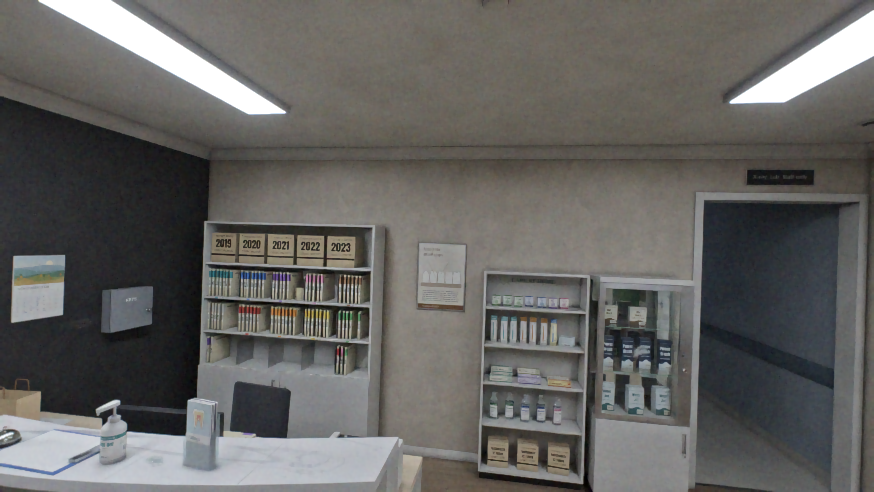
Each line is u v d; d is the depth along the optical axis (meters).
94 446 1.393
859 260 2.975
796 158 3.054
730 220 4.760
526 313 3.356
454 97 2.291
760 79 1.837
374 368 3.389
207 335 3.579
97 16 1.491
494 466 3.209
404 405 3.536
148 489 1.198
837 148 2.984
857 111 2.300
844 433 3.043
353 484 1.242
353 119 2.757
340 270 3.622
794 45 1.611
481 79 2.035
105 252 2.870
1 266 2.272
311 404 3.325
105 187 2.854
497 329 3.393
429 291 3.495
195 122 2.952
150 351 3.271
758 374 4.163
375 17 1.512
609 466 2.919
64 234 2.595
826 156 3.022
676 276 3.189
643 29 1.533
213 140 3.470
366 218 3.606
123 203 2.995
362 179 3.615
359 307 3.591
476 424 3.434
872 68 1.782
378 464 1.345
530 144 3.256
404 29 1.589
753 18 1.439
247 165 3.799
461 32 1.597
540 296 3.339
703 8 1.390
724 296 4.833
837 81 1.923
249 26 1.605
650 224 3.223
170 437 1.481
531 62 1.833
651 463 2.874
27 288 2.395
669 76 1.929
